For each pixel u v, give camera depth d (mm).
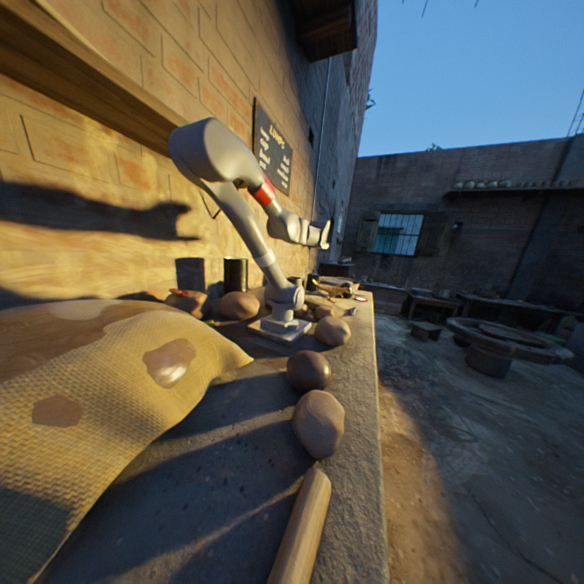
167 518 155
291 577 116
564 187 2348
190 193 615
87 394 161
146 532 146
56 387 153
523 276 2828
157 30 462
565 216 2582
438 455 948
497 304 2666
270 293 498
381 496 184
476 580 577
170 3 476
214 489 176
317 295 1049
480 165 2818
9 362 156
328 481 173
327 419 210
